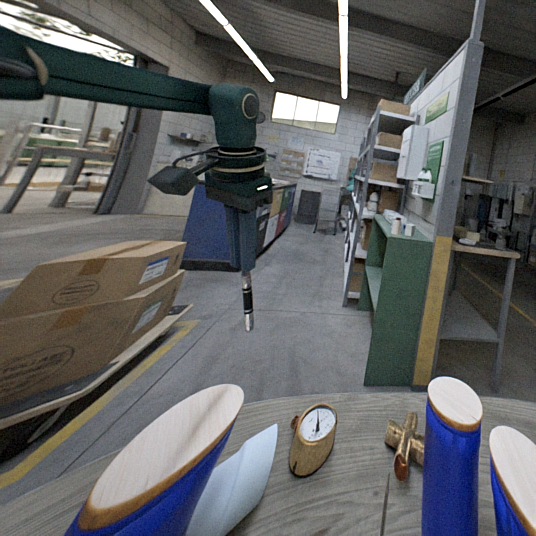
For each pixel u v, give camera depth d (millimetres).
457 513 430
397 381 1842
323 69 6278
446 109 2121
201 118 6313
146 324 1859
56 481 545
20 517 525
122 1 4574
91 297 1690
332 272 3650
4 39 243
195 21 5402
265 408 574
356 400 606
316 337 2205
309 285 3135
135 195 5129
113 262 1697
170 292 1966
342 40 3894
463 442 429
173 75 5336
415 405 619
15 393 1662
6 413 1623
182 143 5826
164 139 5343
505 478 388
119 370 1903
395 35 4080
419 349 1827
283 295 2800
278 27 4867
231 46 5905
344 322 2490
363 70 6147
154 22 4954
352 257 2793
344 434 542
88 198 6208
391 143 2982
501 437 428
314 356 1989
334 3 3865
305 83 7391
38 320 1656
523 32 3799
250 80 7123
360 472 501
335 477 493
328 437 502
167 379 1795
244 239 420
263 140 7185
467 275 4541
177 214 5331
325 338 2211
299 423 515
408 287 1856
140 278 1737
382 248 2798
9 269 3256
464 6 3474
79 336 1680
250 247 429
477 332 2028
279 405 580
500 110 7170
